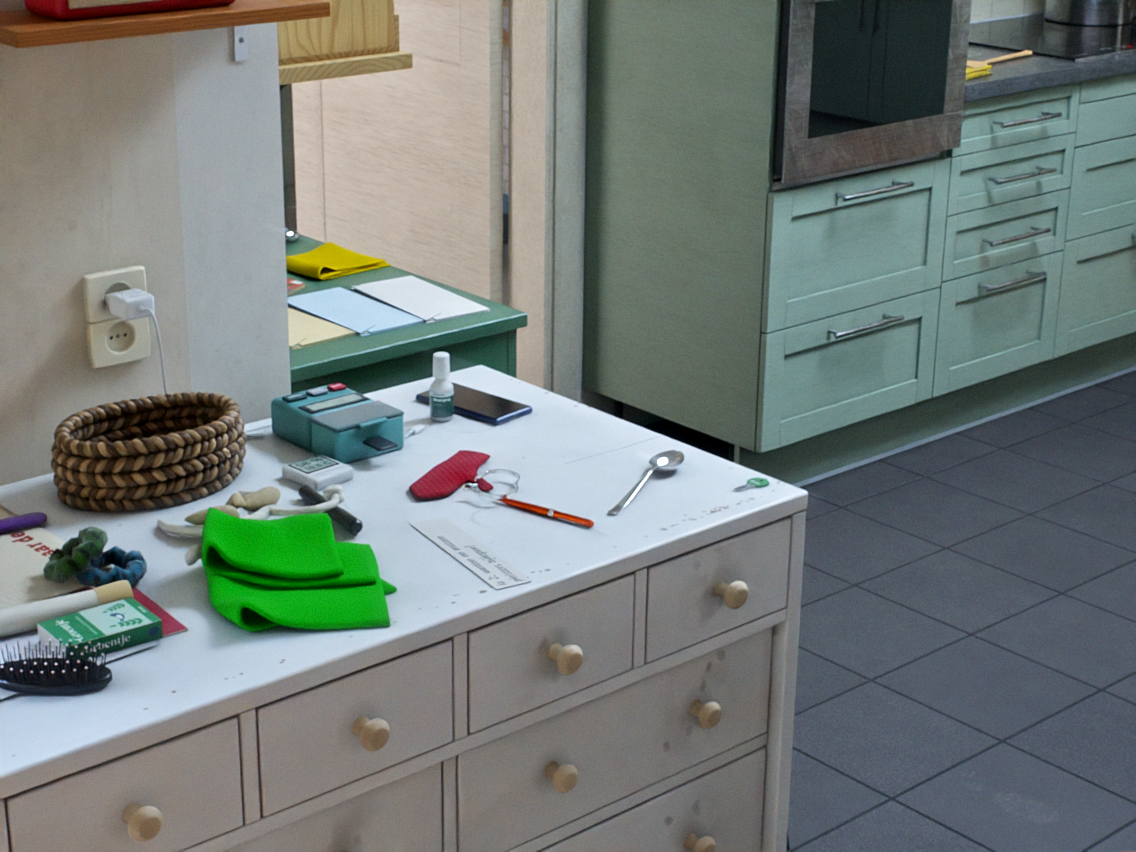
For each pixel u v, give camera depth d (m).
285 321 2.542
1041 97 4.629
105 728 1.727
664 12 4.216
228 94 2.394
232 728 1.803
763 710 2.374
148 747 1.750
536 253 4.536
